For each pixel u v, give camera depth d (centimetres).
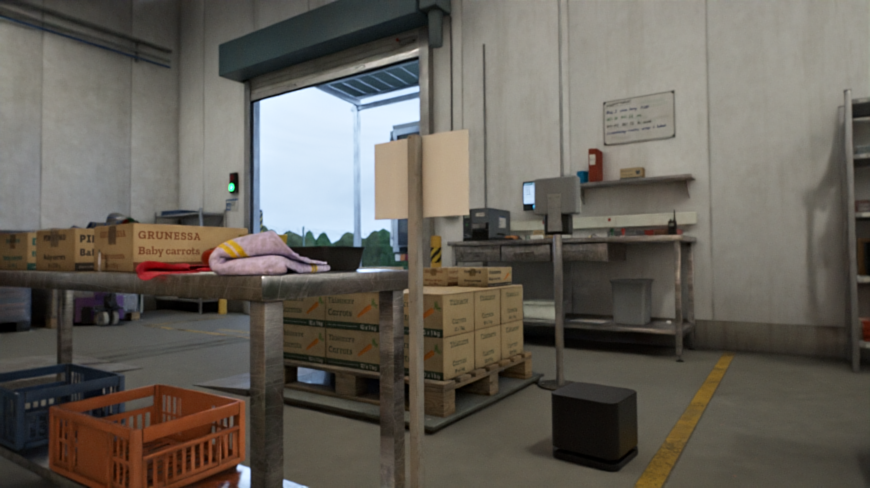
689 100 451.2
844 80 393.9
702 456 204.5
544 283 519.0
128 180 803.9
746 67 428.6
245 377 340.9
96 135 767.9
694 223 442.6
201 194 834.9
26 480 186.7
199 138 840.8
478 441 223.1
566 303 506.5
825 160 399.2
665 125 459.8
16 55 689.5
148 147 830.5
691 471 190.3
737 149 430.9
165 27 858.0
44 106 714.4
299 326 301.7
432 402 244.9
